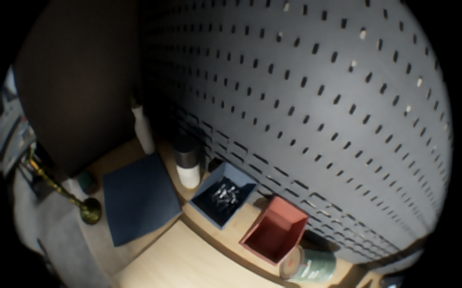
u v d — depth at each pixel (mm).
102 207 304
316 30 103
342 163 163
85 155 371
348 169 158
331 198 201
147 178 425
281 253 225
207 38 206
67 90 217
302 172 225
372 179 128
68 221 652
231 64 210
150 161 478
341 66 108
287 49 142
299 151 210
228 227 351
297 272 180
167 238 289
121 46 306
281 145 230
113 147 488
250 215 386
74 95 249
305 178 226
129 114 490
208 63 238
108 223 271
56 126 219
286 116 197
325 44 107
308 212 259
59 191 155
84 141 350
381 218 119
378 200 123
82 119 313
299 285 202
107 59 293
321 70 129
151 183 415
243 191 370
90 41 202
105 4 151
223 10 155
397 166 87
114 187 367
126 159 468
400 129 74
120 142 511
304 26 110
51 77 139
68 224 628
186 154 291
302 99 167
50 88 151
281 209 303
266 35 147
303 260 198
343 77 113
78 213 247
